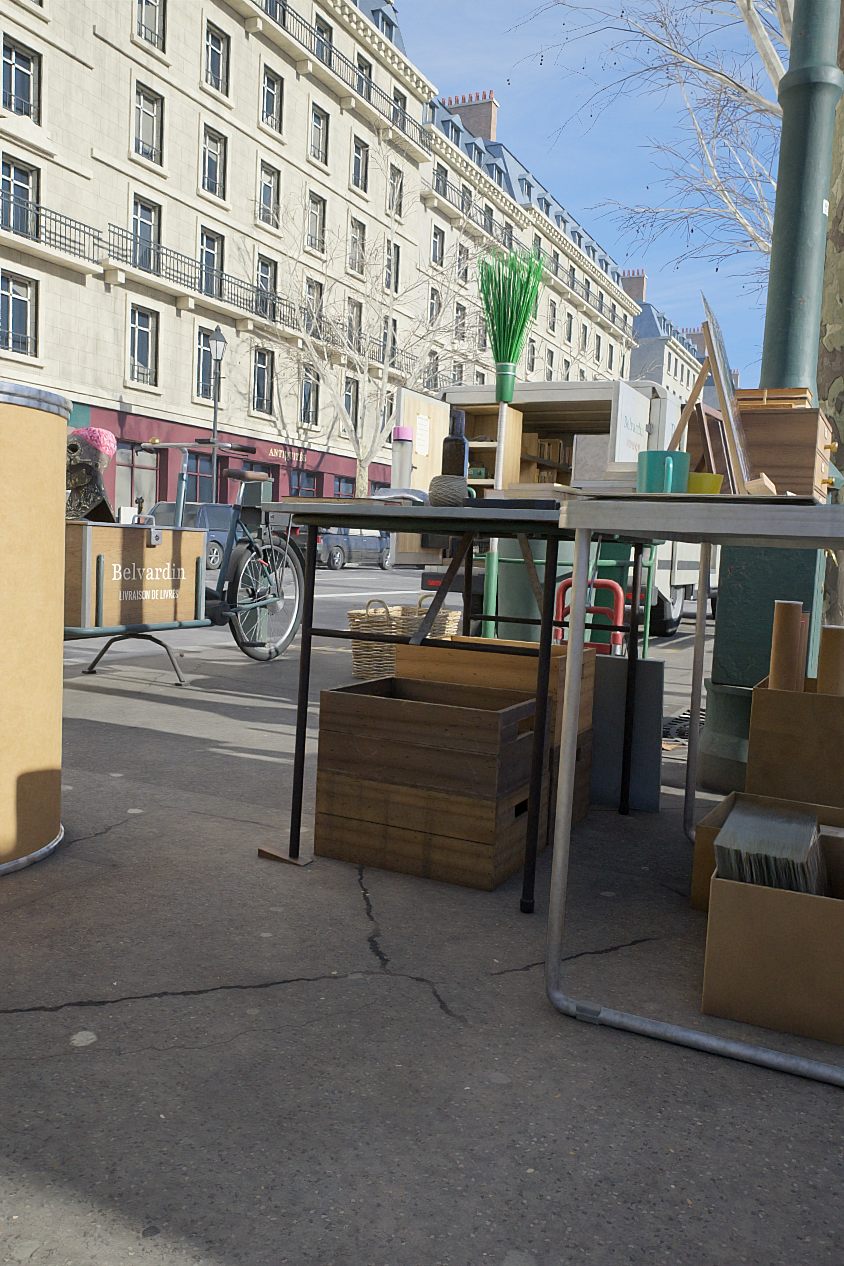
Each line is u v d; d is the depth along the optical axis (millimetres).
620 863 2078
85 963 1476
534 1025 1350
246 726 3392
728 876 1425
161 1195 966
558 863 1377
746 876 1399
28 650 1854
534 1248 918
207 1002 1371
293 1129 1085
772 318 2716
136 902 1729
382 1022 1338
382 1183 1001
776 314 2705
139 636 4357
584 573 1355
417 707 1917
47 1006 1338
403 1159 1041
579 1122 1125
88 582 3701
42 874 1847
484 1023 1349
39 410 1837
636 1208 981
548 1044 1299
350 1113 1121
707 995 1404
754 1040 1337
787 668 2269
